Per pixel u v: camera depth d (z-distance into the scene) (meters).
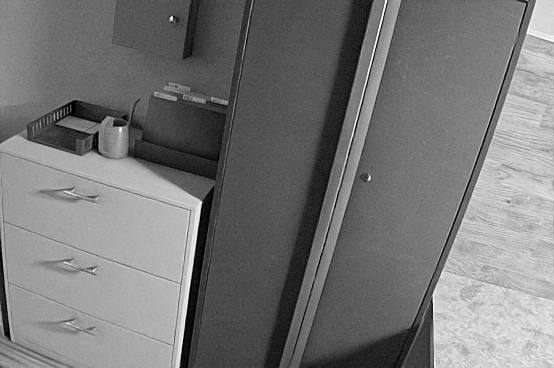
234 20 1.968
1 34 2.237
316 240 1.694
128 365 2.137
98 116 2.231
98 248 1.930
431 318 1.765
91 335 2.124
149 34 1.974
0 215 2.003
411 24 1.402
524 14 1.314
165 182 1.865
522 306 1.872
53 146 1.936
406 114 1.500
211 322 1.967
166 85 2.136
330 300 1.801
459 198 1.553
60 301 2.095
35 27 2.182
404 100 1.487
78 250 1.960
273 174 1.674
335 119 1.558
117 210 1.841
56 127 2.099
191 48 2.036
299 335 1.853
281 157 1.646
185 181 1.898
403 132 1.522
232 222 1.777
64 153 1.921
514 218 1.856
